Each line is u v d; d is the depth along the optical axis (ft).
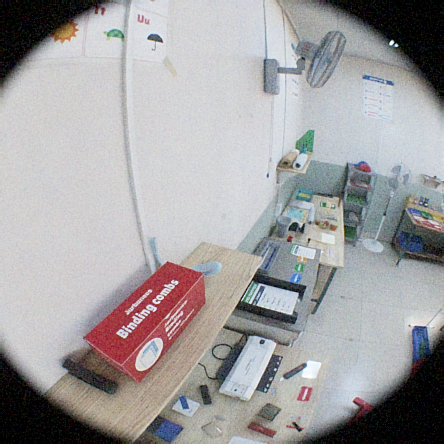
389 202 9.398
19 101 0.615
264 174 4.673
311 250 5.238
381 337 5.245
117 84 1.101
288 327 3.324
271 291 4.089
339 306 6.844
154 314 1.323
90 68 0.883
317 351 5.338
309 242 6.304
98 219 1.297
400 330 5.248
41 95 0.709
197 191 2.347
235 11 1.907
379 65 6.386
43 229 0.946
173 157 1.843
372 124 8.153
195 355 1.393
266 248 5.314
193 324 1.658
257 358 2.993
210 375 2.964
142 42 1.093
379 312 6.234
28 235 0.863
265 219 5.771
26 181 0.801
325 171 10.407
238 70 2.466
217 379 2.892
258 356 3.027
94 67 0.902
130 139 1.319
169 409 2.322
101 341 1.082
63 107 0.854
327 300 7.177
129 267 1.655
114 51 0.953
